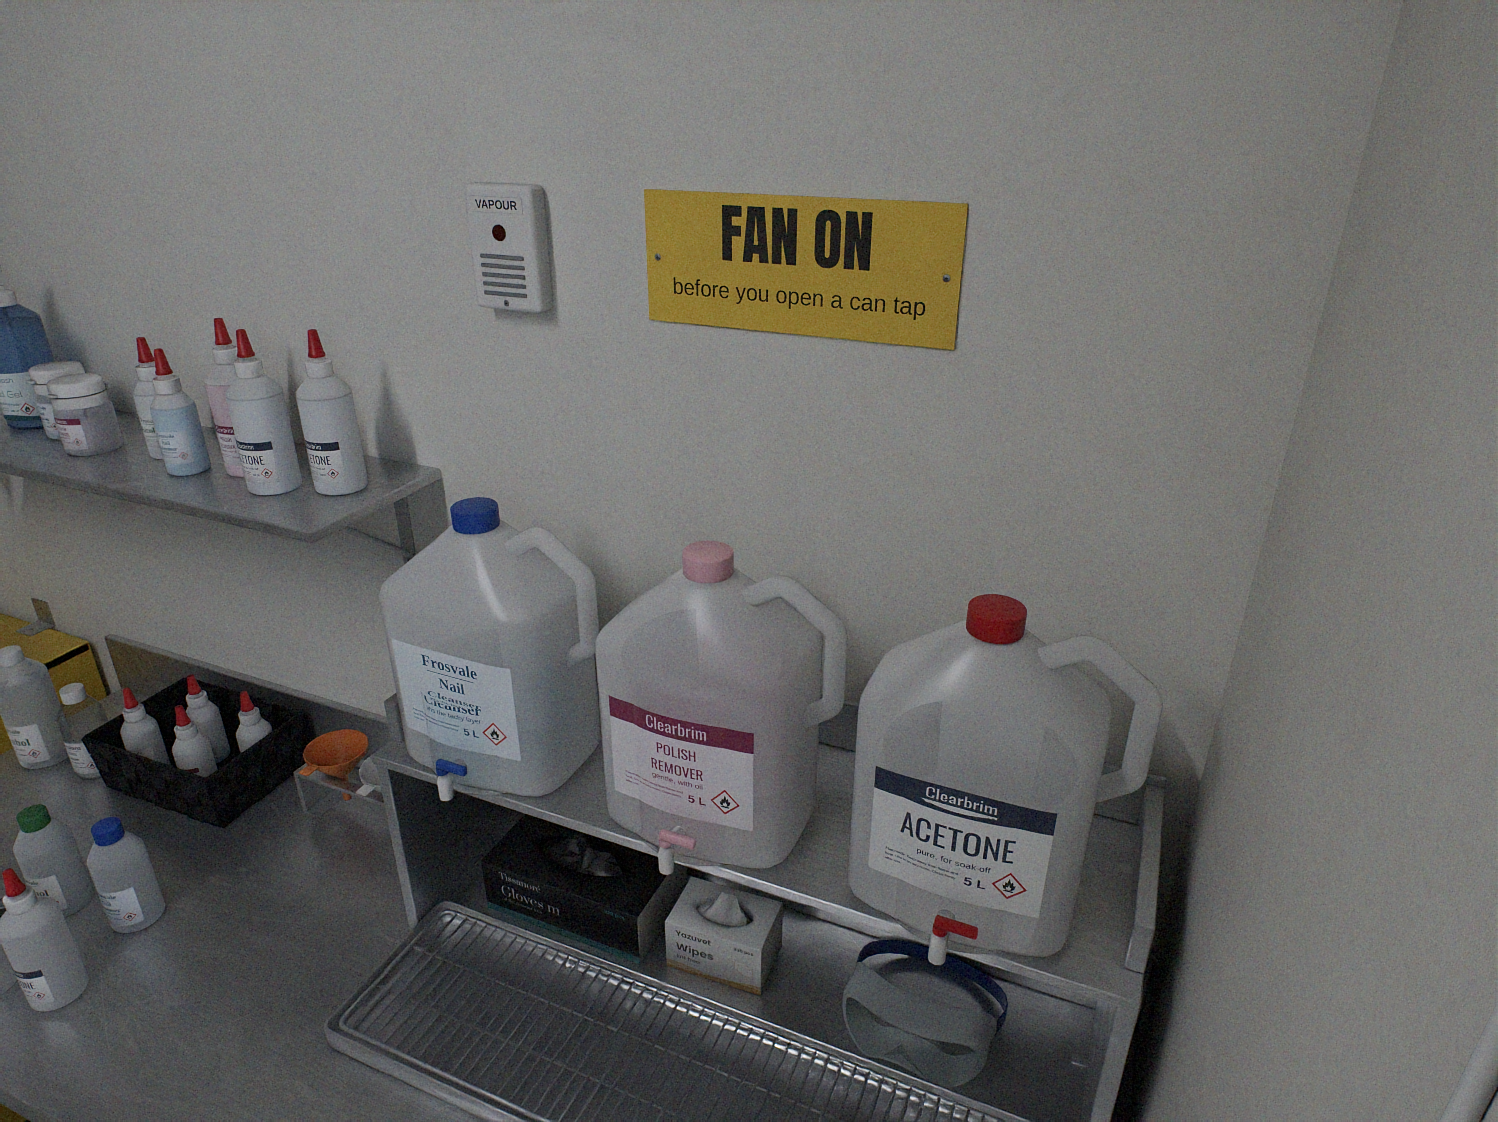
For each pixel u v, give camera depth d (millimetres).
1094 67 714
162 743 1394
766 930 1060
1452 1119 235
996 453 861
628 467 1029
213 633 1461
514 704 909
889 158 798
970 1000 1061
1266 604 717
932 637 776
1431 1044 272
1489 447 316
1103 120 725
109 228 1202
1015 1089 967
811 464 940
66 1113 942
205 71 1045
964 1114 935
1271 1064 445
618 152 891
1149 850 828
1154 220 738
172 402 1078
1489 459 314
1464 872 272
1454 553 330
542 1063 987
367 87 971
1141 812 907
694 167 868
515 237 939
